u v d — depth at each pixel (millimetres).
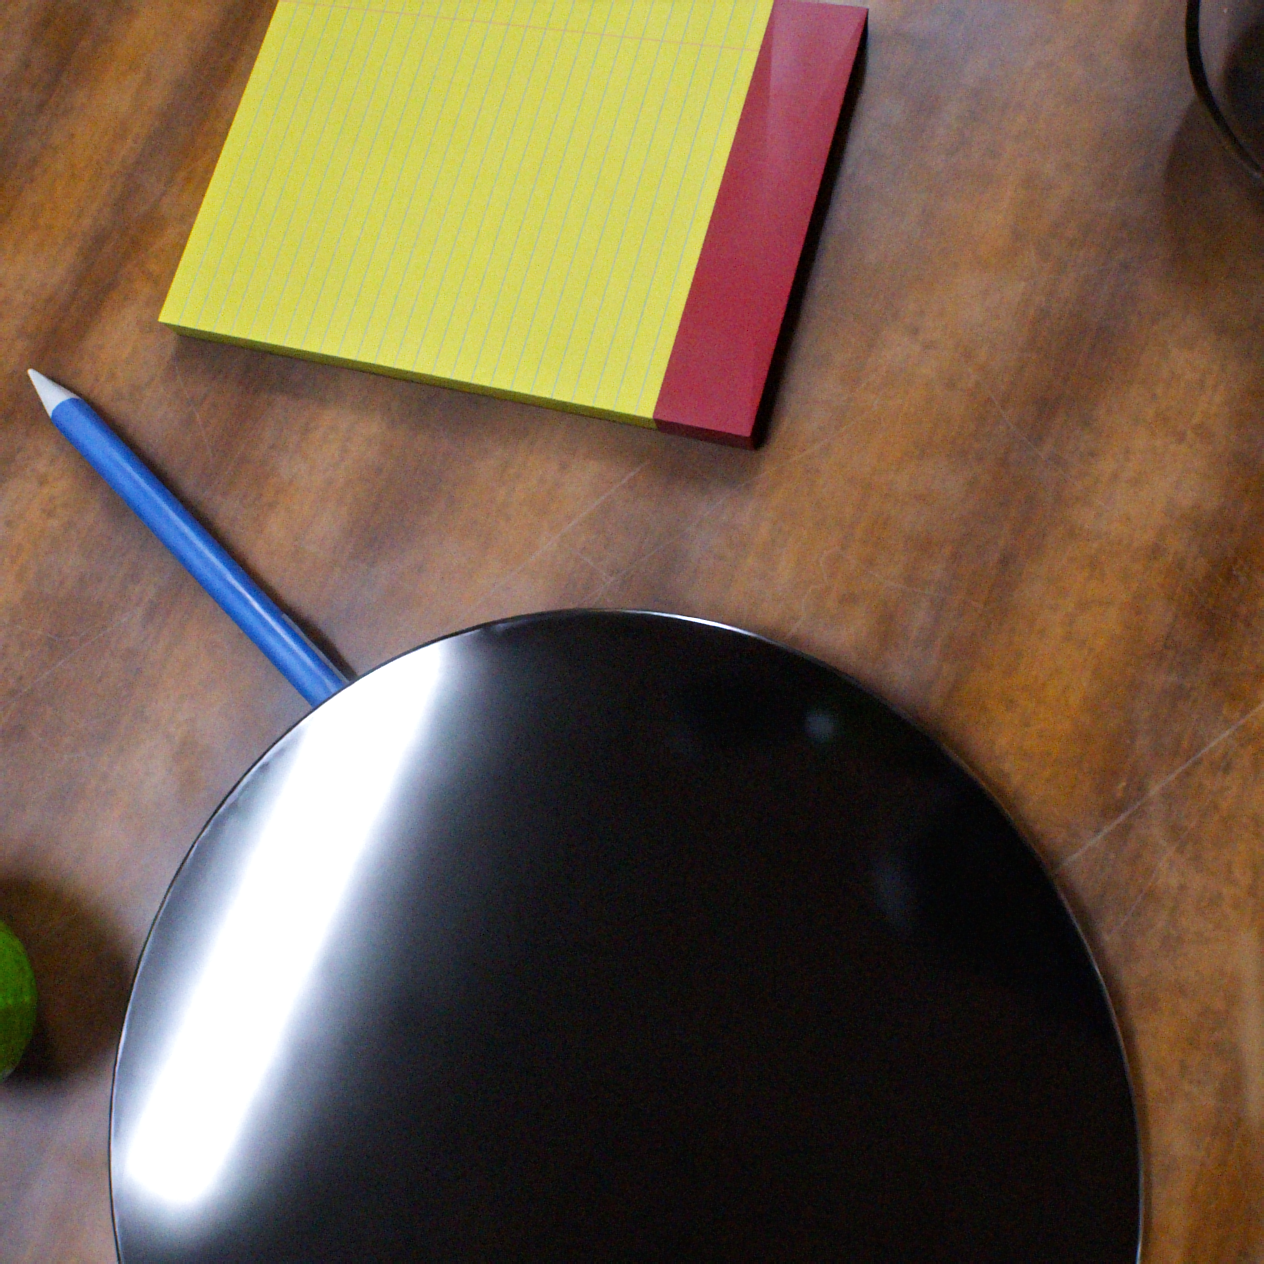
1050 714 210
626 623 219
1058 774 207
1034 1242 187
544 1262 200
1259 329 218
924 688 216
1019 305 229
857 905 201
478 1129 206
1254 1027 192
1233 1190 187
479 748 220
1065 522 217
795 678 211
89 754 250
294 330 254
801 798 207
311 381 260
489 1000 210
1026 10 244
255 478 257
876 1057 196
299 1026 216
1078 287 227
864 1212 192
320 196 261
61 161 290
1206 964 195
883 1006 197
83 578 260
